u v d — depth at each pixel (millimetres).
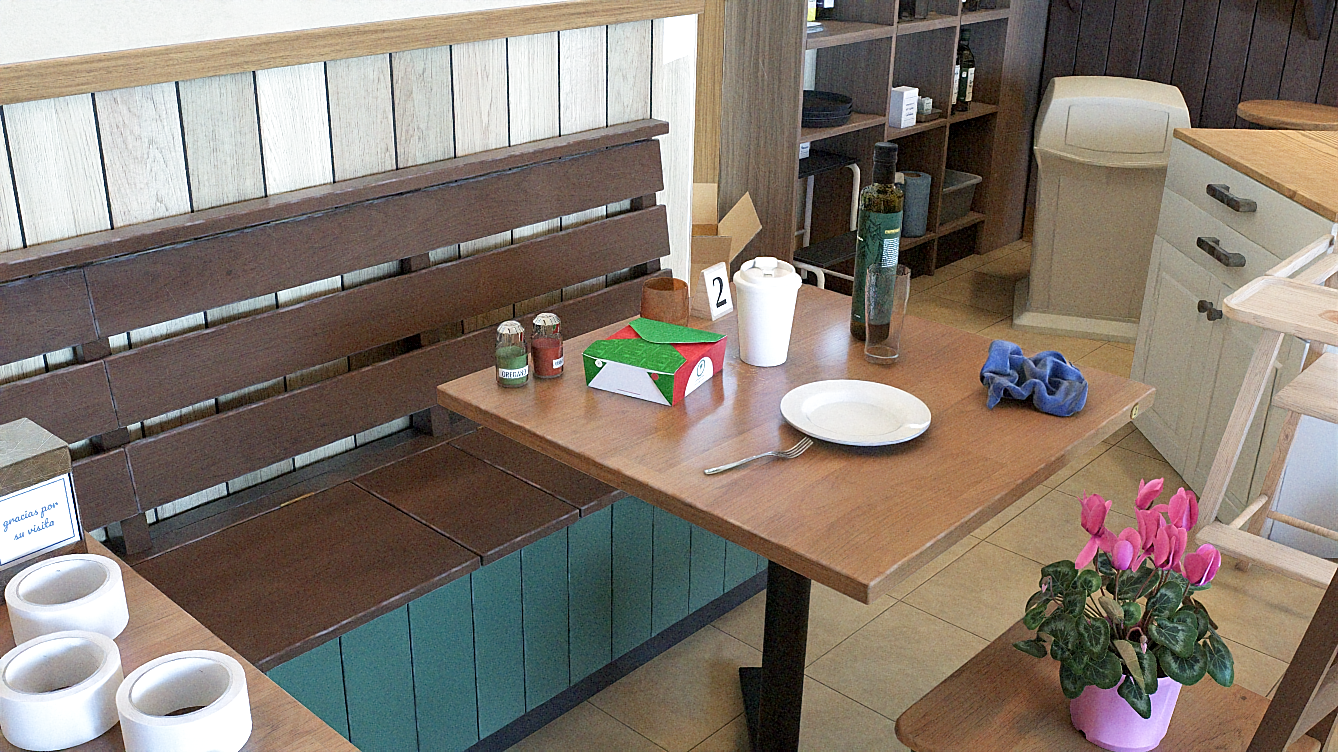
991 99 4541
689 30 2547
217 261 1871
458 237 2188
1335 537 2531
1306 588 2653
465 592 1921
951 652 2427
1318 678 1151
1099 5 4458
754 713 2188
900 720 1523
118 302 1770
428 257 2168
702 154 3951
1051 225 3909
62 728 1013
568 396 1686
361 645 1794
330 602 1761
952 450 1558
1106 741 1471
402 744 1912
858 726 2220
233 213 1849
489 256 2243
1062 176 3831
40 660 1074
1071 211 3868
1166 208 3193
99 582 1200
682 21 2525
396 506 2018
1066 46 4583
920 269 4499
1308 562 2145
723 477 1482
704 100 3885
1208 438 2970
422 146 2141
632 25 2425
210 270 1865
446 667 1936
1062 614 1451
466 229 2199
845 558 1321
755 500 1432
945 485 1474
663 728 2206
